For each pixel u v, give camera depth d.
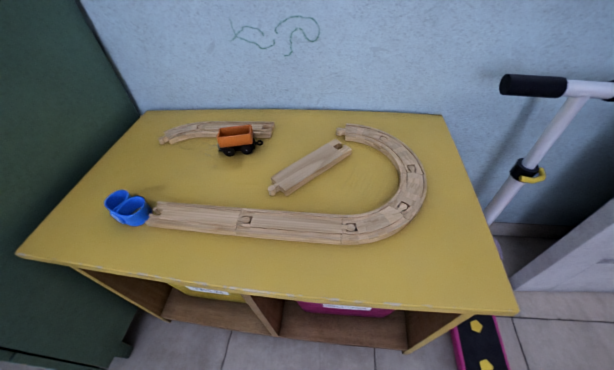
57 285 0.440
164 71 0.547
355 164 0.437
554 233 0.804
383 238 0.336
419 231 0.341
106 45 0.512
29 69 0.376
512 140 0.567
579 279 0.628
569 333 0.629
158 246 0.345
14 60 0.355
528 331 0.642
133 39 0.498
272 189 0.391
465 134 0.575
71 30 0.436
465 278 0.293
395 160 0.423
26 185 0.385
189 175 0.440
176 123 0.560
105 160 0.486
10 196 0.363
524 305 0.689
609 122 0.497
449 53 0.451
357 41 0.459
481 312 0.272
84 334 0.494
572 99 0.356
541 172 0.462
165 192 0.416
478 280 0.290
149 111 0.608
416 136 0.481
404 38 0.444
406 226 0.348
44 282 0.417
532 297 0.701
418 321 0.536
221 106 0.602
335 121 0.526
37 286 0.405
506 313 0.267
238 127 0.455
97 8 0.456
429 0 0.394
